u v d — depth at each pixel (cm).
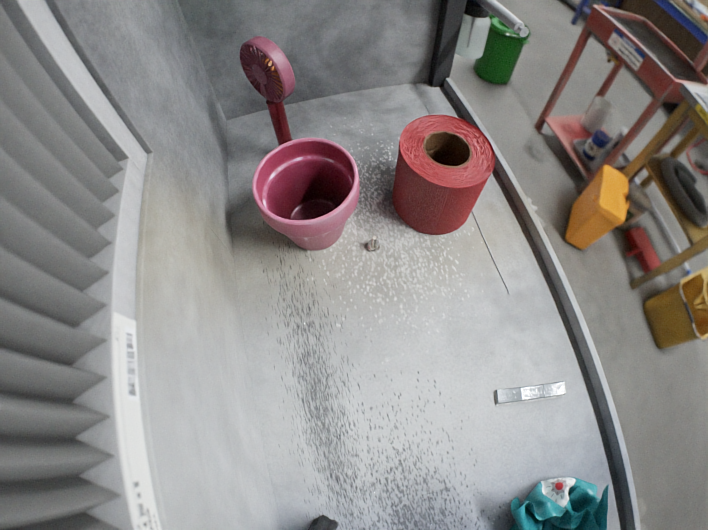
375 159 57.6
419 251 50.0
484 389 41.3
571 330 43.8
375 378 42.7
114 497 13.1
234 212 54.1
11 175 11.9
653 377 110.5
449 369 42.7
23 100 12.4
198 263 34.9
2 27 9.3
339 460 38.4
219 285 40.4
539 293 46.5
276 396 42.0
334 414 40.9
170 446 19.5
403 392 41.7
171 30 35.4
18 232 12.5
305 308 46.9
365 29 52.6
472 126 43.9
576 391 40.1
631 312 123.9
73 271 17.2
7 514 6.4
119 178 23.0
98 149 20.5
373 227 51.9
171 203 30.5
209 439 25.6
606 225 115.1
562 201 149.4
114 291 19.1
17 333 11.9
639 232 140.6
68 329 14.5
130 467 15.1
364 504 35.8
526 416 39.3
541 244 48.1
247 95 59.8
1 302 10.0
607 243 139.0
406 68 62.8
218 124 56.2
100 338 17.0
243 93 59.1
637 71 90.9
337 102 64.5
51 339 14.0
